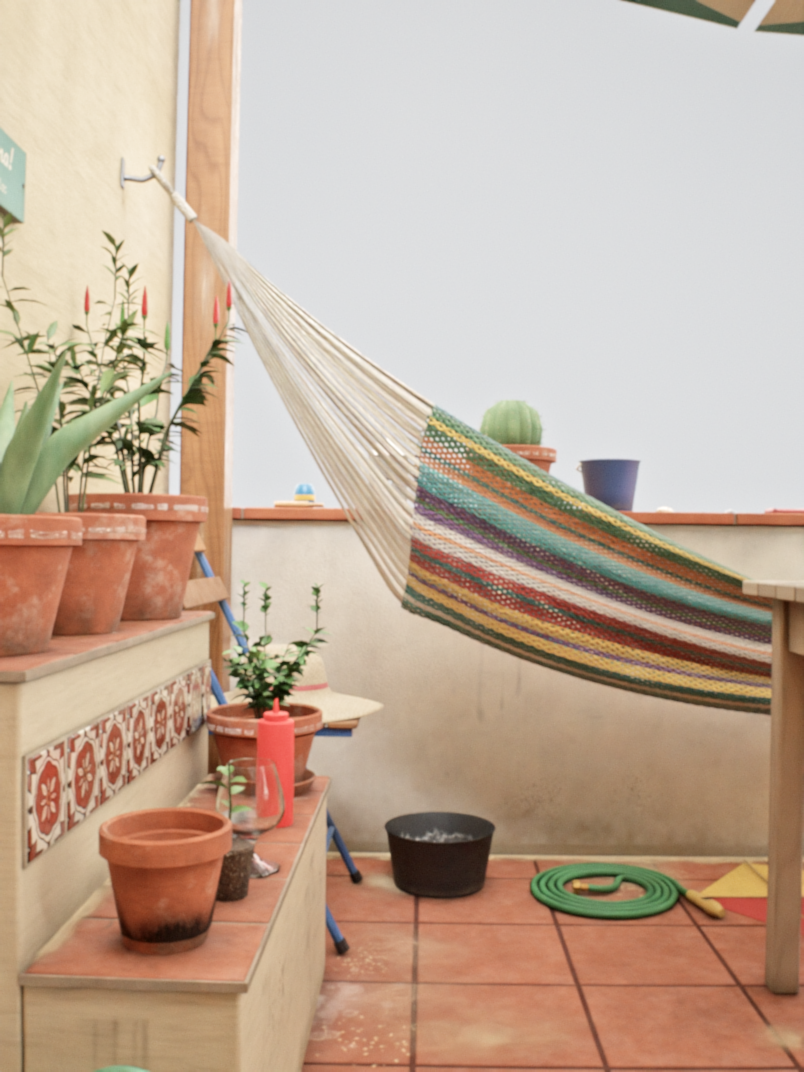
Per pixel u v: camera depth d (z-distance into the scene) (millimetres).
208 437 2412
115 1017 975
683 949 1946
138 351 2175
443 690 2562
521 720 2558
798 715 1743
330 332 2066
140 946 1025
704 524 2558
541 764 2556
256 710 1826
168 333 1797
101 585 1338
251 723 1639
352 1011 1673
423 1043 1565
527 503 2086
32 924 1008
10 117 1474
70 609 1322
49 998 977
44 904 1041
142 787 1414
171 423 1669
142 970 984
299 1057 1456
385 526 2052
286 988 1309
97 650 1189
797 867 1741
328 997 1725
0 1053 977
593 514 2081
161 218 2341
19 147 1472
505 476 2071
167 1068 974
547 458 2559
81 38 1768
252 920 1126
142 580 1595
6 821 979
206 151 2418
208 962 1008
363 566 2568
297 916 1423
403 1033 1598
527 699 2558
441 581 2058
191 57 2421
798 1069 1485
